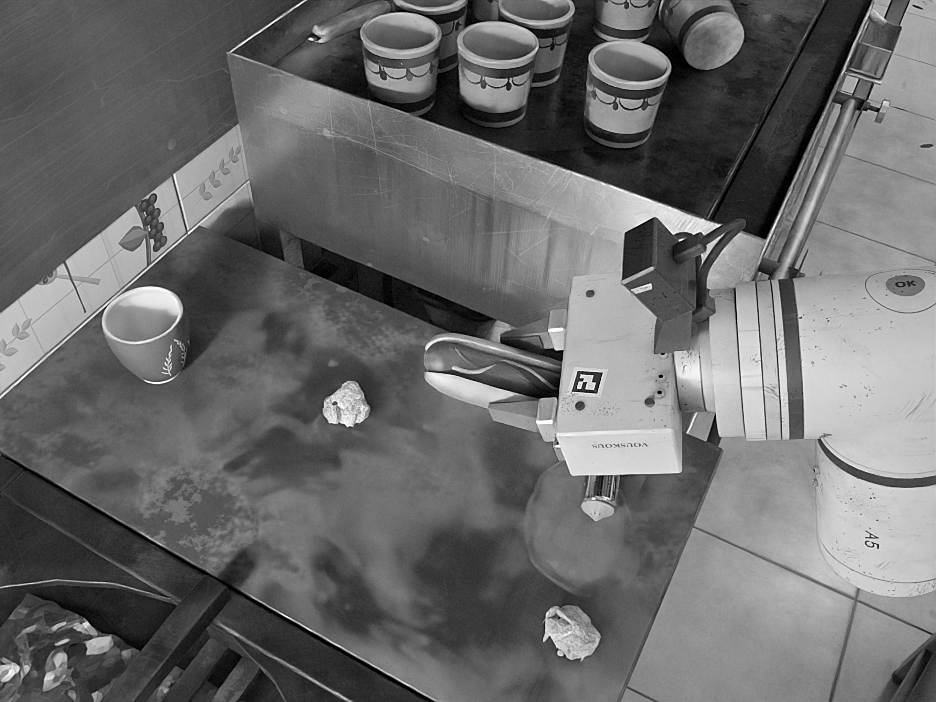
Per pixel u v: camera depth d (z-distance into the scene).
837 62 1.176
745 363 0.495
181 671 0.904
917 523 0.532
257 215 1.152
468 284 1.040
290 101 0.977
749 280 0.836
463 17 1.017
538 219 0.916
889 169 2.324
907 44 2.799
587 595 0.824
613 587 0.831
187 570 0.819
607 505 0.853
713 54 1.070
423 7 0.981
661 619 1.443
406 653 0.779
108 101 0.946
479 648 0.785
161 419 0.937
